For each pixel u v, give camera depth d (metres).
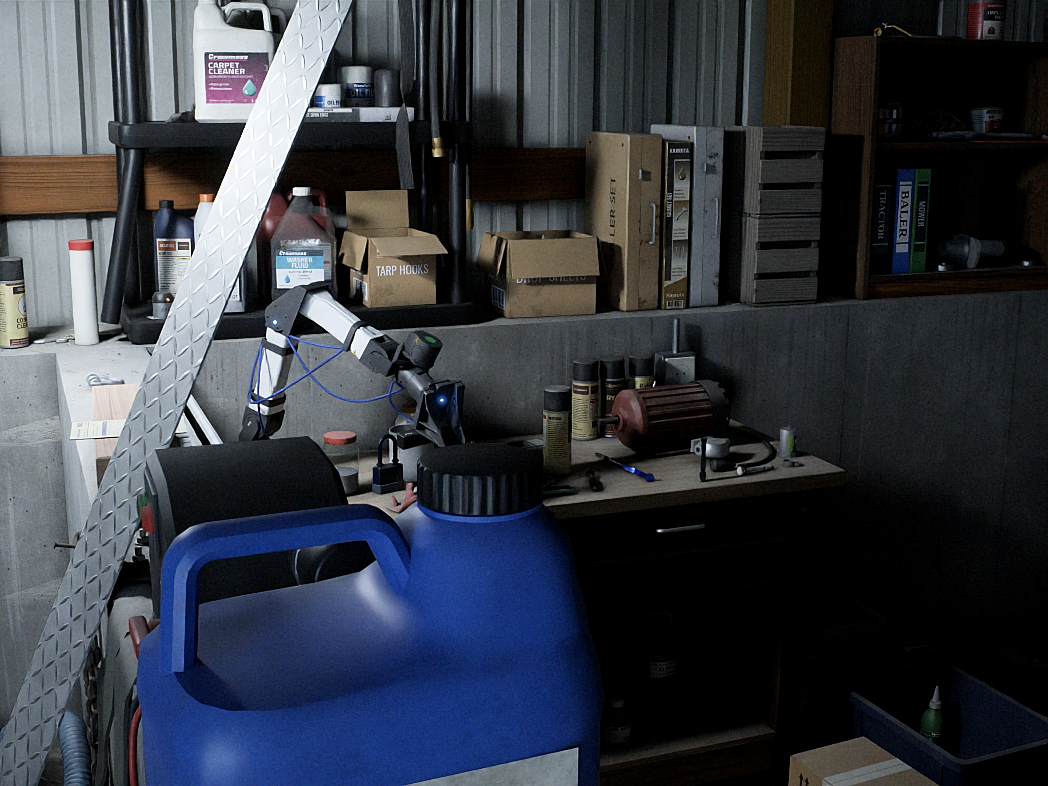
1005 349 3.901
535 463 0.731
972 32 3.863
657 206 3.453
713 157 3.484
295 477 1.135
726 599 3.713
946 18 4.061
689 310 3.504
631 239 3.445
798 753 3.100
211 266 1.533
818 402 3.691
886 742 3.192
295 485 1.128
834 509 3.787
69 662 1.522
